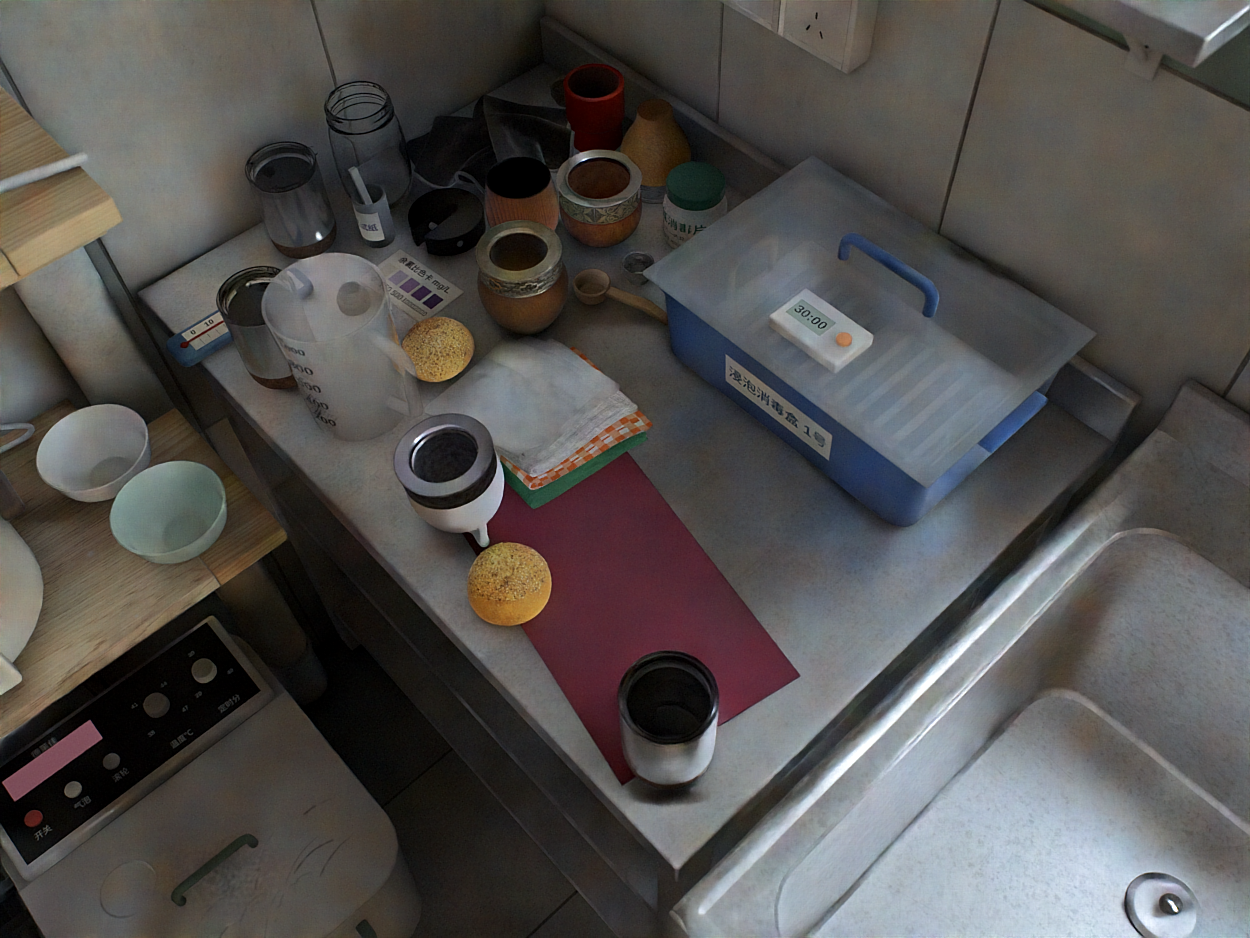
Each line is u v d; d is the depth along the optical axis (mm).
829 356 972
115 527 1083
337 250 1240
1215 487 976
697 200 1160
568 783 1249
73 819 1400
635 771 867
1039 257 1026
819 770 839
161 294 1208
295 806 1410
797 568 997
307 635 1765
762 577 992
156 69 1088
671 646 953
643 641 956
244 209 1258
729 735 910
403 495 1051
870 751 848
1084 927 1039
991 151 996
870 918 1048
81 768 1432
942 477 965
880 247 1020
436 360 1107
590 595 982
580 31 1361
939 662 886
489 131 1279
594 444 1065
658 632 960
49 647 1068
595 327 1166
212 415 1413
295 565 1722
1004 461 1057
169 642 1623
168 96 1113
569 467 1053
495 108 1313
